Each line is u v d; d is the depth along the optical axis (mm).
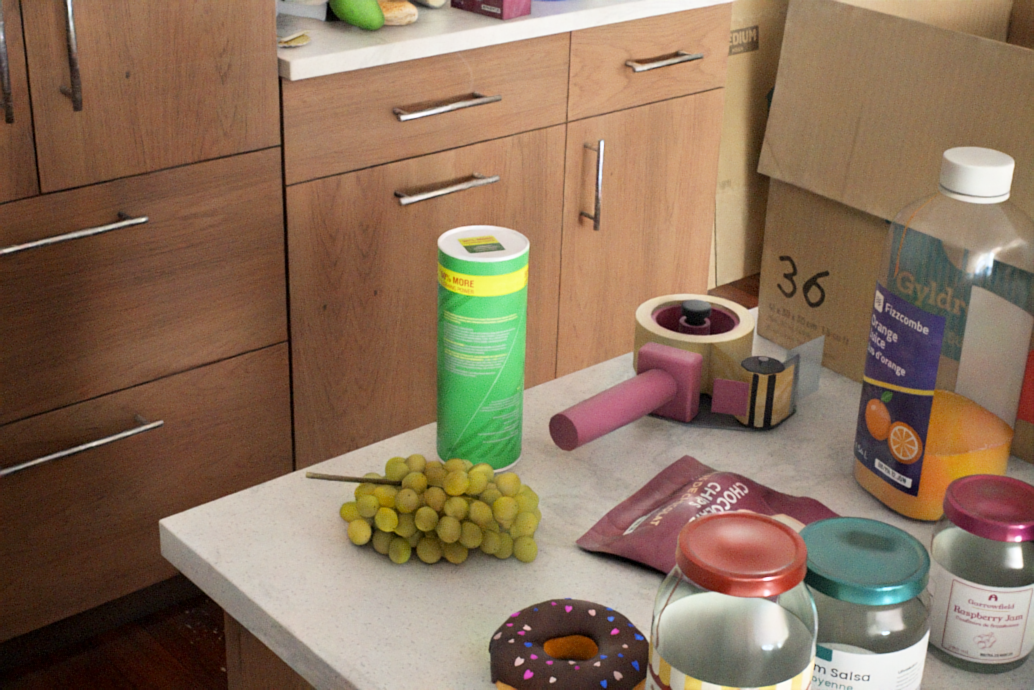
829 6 1276
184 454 2409
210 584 1078
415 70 2446
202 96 2214
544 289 2807
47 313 2172
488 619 1020
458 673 967
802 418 1291
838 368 1367
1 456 2202
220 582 1065
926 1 1421
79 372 2237
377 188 2478
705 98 2914
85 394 2256
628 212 2883
